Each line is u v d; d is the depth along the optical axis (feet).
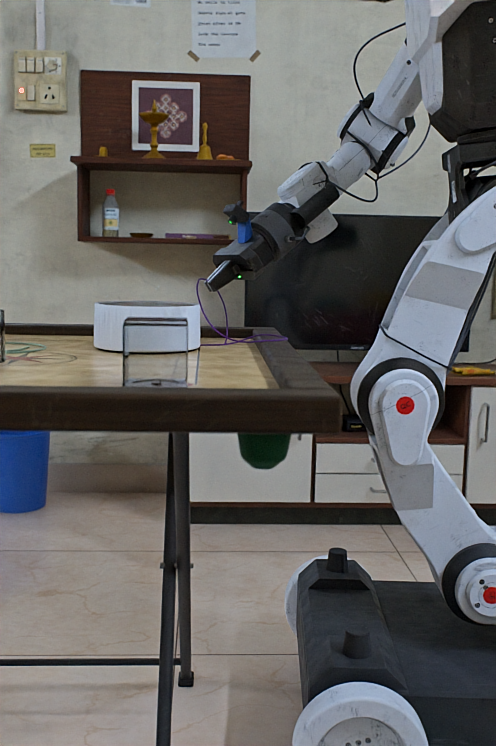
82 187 8.421
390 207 9.155
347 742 3.955
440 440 8.208
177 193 9.018
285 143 9.002
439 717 4.082
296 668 5.448
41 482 8.680
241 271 4.785
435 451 8.207
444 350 4.408
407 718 3.867
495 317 9.385
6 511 8.553
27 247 9.017
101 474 9.374
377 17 8.868
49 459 9.353
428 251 4.348
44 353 4.247
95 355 4.209
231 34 8.815
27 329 5.209
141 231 9.055
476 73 4.034
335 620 4.742
